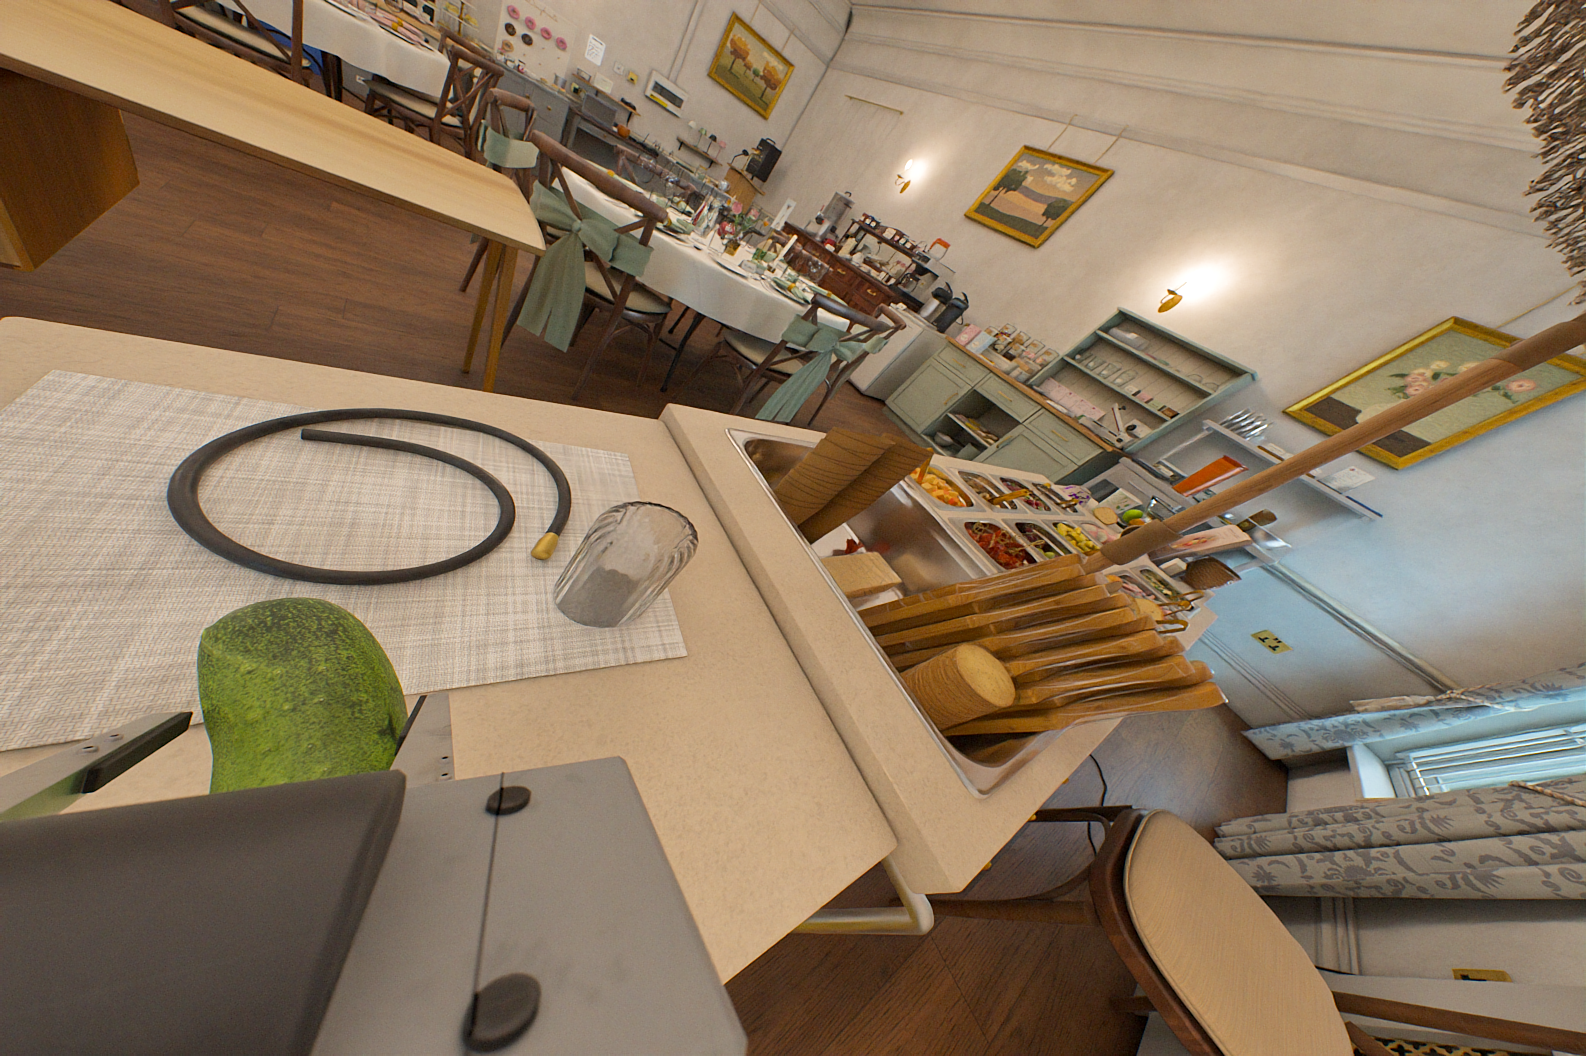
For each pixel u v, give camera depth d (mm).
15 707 167
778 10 4766
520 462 388
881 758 314
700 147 5570
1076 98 3363
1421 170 2216
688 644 330
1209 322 2762
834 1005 768
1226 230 2725
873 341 2426
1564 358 1904
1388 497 2244
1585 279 775
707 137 5508
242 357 337
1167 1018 623
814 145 5457
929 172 4262
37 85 681
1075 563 474
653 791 247
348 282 1683
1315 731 2166
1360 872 1259
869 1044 752
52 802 90
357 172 771
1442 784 1767
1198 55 2780
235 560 230
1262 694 2511
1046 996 940
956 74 4100
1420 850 1216
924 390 3624
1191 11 2606
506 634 272
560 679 269
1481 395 2053
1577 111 703
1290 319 2515
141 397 276
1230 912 752
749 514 466
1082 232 3293
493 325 1125
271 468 281
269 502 265
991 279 3776
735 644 351
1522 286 2005
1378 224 2305
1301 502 2455
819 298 1557
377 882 56
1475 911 1125
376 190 756
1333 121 2432
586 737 252
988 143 3849
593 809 74
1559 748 1697
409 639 246
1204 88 2806
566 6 4243
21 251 676
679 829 240
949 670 394
